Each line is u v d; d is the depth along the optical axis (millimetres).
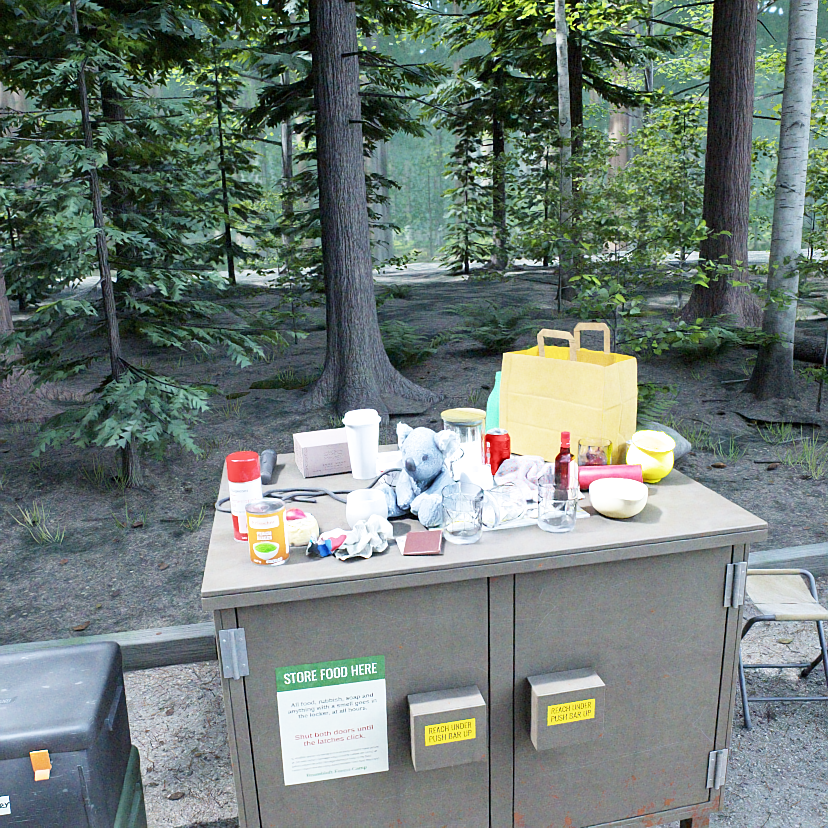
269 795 1448
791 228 5394
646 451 1699
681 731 1614
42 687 1606
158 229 4449
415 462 1522
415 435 1543
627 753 1599
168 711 2456
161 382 4067
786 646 2705
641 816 1652
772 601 2321
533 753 1548
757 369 5759
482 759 1445
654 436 1768
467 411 1726
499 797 1558
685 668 1574
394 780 1496
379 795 1498
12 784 1461
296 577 1323
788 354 5598
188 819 1989
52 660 1712
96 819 1523
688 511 1559
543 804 1587
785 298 5156
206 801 2051
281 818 1466
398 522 1559
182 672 2687
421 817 1532
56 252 4059
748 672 2559
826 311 5558
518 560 1393
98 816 1523
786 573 2427
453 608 1428
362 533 1421
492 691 1490
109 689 1635
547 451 1915
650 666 1554
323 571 1344
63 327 4114
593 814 1622
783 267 5469
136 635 2736
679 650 1560
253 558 1375
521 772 1554
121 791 1692
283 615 1362
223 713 2446
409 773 1499
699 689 1596
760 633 2797
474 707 1412
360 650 1410
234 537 1497
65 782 1485
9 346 4004
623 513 1509
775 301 5043
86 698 1564
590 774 1592
